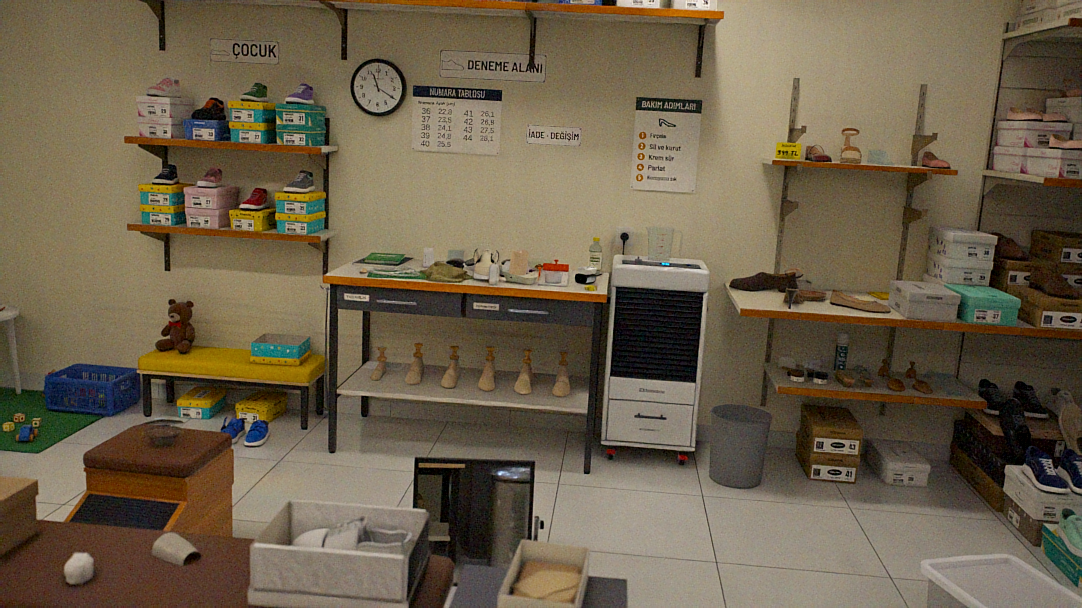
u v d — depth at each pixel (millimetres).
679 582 3119
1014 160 3944
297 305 4601
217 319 4650
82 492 3572
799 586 3137
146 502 2893
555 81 4294
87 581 2037
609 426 4151
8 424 4144
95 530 2282
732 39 4193
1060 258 3944
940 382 4238
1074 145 3581
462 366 4586
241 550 2217
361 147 4428
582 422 4576
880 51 4148
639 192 4354
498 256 4119
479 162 4393
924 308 3713
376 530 2149
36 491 2229
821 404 4466
